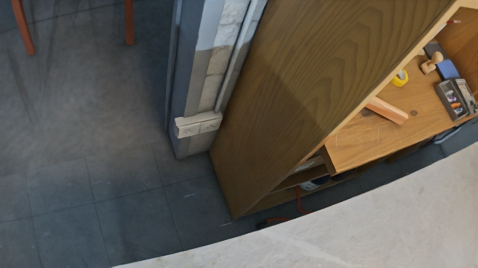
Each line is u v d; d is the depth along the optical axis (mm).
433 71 844
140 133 1410
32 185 1186
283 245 438
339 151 640
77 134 1337
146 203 1284
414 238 485
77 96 1414
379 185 1565
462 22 802
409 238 483
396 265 457
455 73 855
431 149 1762
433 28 324
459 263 481
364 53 451
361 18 437
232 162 1158
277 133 783
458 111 772
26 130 1280
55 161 1260
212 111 1087
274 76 733
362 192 1525
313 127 630
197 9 672
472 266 483
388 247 468
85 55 1518
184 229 1273
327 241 453
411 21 352
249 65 845
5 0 1563
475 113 806
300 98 652
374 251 460
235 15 699
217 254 413
